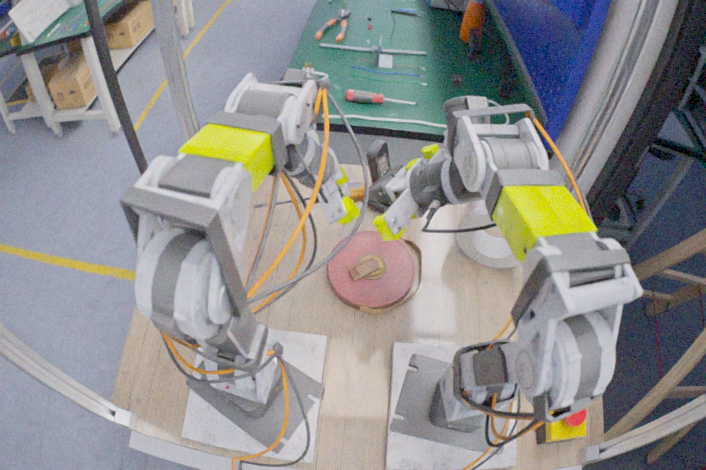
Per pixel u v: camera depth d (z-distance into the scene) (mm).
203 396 564
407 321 687
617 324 280
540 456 549
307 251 757
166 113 2316
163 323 285
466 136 395
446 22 1506
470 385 431
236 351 430
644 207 2095
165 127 2238
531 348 293
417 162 537
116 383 578
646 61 638
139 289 286
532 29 1156
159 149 2129
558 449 553
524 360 301
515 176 348
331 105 1126
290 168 506
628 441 457
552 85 1030
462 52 1362
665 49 584
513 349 346
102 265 1681
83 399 438
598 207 953
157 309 288
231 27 2986
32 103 2152
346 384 620
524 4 1208
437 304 708
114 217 1843
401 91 1184
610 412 1391
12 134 2242
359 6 1543
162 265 287
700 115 2557
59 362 1377
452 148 432
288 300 698
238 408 534
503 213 346
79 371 1373
